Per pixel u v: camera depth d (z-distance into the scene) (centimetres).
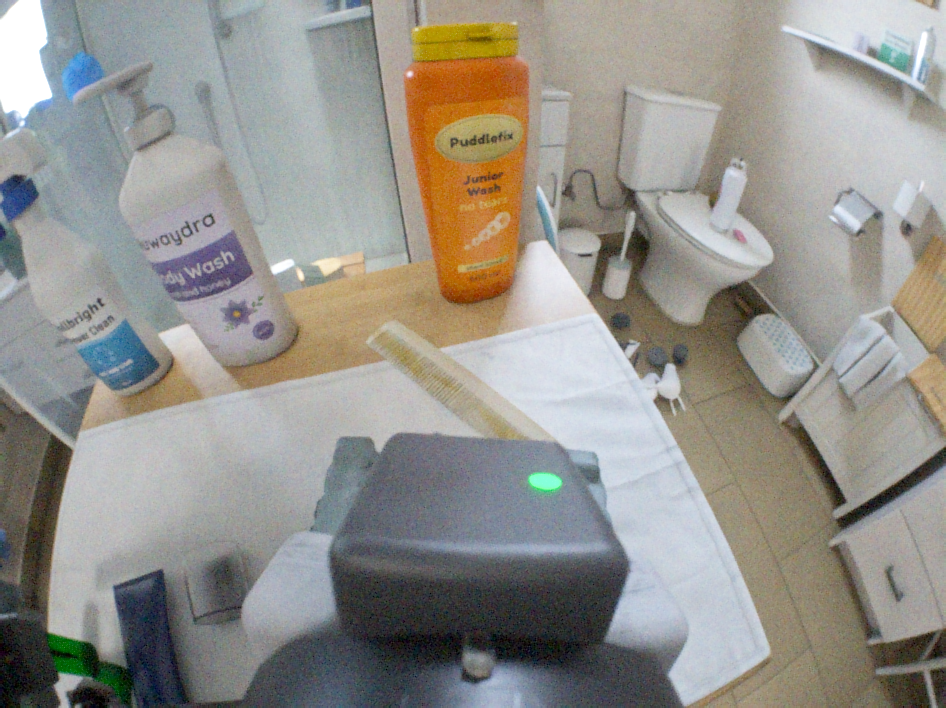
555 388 26.3
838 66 61.5
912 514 50.0
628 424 24.3
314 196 119.3
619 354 28.1
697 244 107.3
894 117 51.4
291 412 25.6
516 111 20.3
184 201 17.0
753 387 120.8
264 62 78.2
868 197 74.3
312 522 20.7
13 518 67.3
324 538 6.3
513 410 24.8
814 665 59.1
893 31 31.6
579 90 111.2
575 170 138.0
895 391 62.6
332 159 111.1
